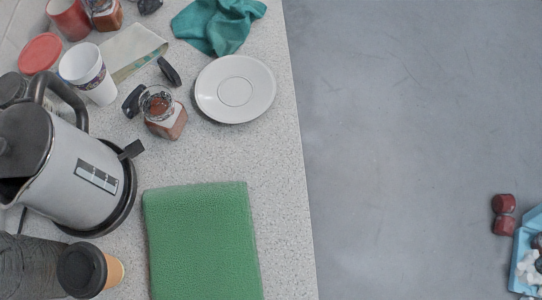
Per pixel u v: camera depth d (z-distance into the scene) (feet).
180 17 2.126
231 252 1.570
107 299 1.529
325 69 5.451
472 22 6.029
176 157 1.812
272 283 1.584
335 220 4.565
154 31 2.137
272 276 1.596
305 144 4.964
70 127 1.273
